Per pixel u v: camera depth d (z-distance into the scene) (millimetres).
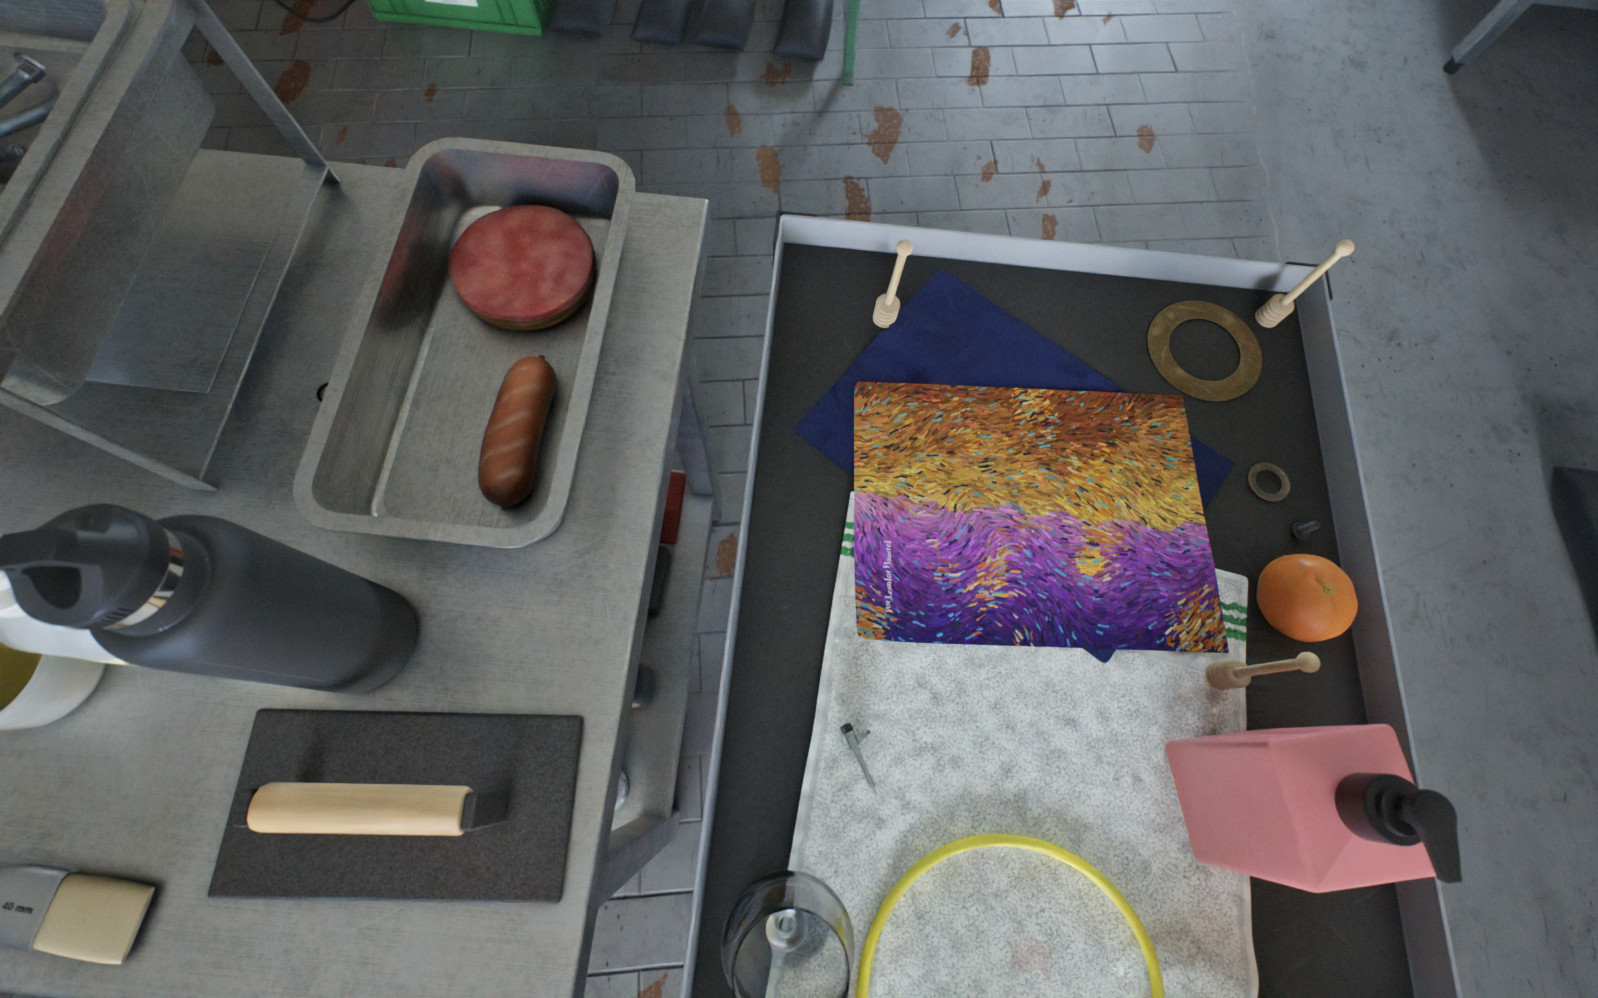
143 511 560
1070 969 501
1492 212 1806
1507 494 1540
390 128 1760
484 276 611
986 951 503
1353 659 588
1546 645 1430
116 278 495
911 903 511
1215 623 588
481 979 464
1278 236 1754
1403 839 393
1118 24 1983
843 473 626
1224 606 594
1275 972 509
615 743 517
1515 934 1252
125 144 476
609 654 537
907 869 518
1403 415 1596
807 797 532
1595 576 1436
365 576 550
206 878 477
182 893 474
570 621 544
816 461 629
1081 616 585
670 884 1227
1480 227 1788
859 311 683
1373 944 518
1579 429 1602
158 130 513
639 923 1206
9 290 413
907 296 691
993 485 624
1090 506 621
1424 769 1340
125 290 504
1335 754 434
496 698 523
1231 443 651
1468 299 1711
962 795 537
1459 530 1507
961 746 548
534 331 626
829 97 1851
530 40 1878
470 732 508
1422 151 1867
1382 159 1852
